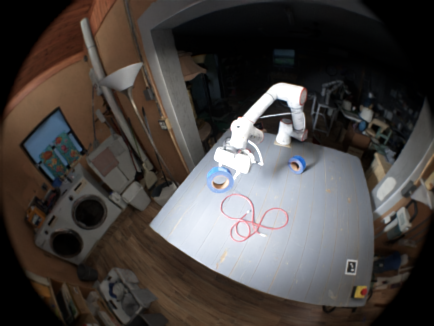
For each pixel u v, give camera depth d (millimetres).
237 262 571
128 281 935
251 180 934
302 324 530
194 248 656
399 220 297
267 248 594
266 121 3279
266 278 482
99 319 371
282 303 796
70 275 704
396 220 337
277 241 608
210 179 631
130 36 582
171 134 1243
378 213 512
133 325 518
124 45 667
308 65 3648
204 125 1726
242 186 911
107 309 557
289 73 4363
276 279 465
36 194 794
